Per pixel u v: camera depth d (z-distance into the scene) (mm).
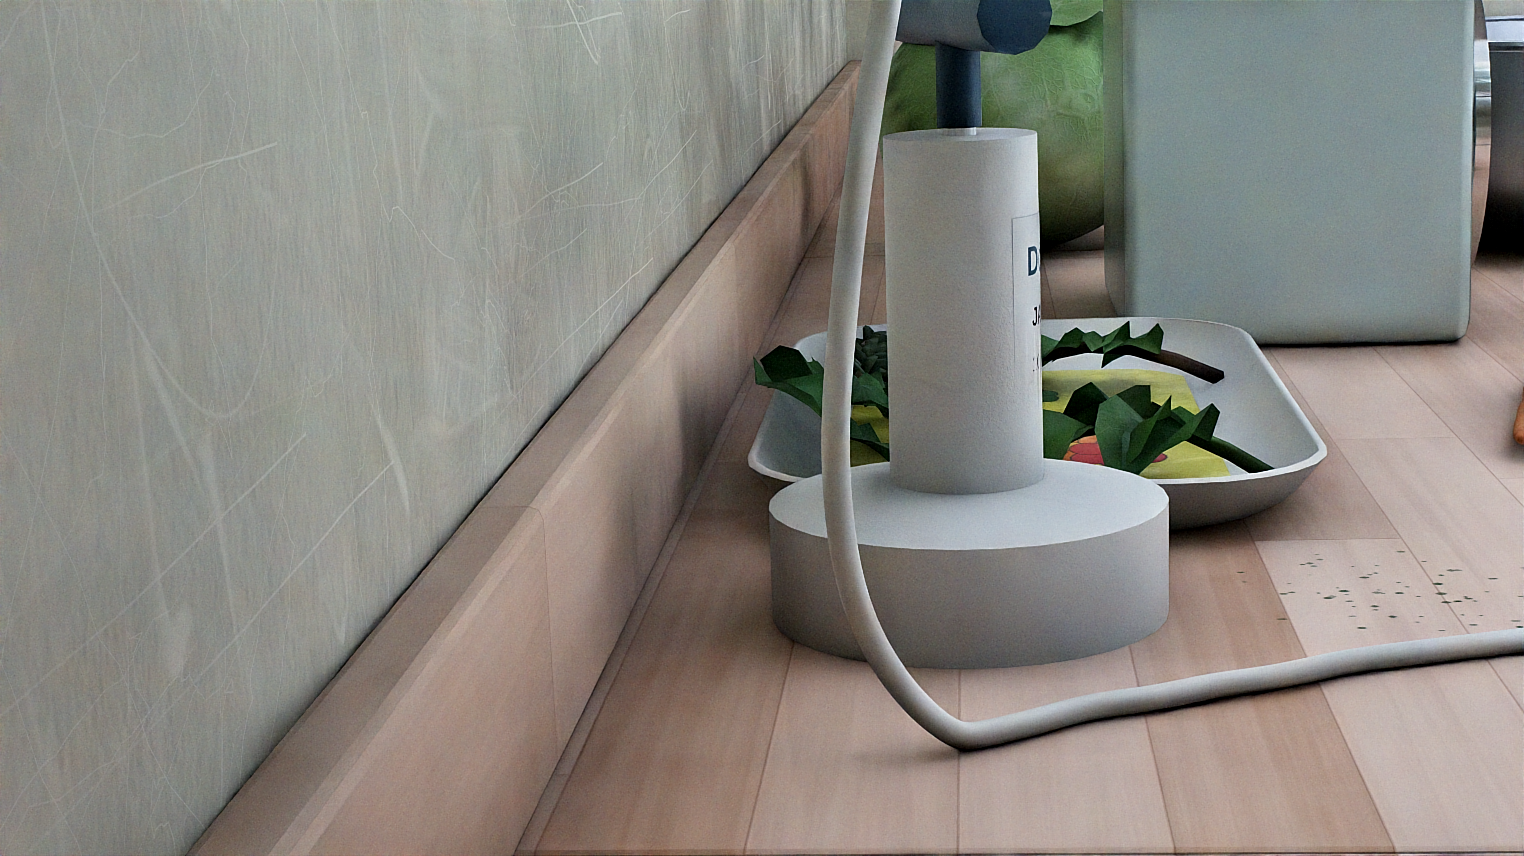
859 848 476
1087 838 476
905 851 474
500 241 559
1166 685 550
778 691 575
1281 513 726
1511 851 464
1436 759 513
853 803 500
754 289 1014
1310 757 517
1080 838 477
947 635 586
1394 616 615
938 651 587
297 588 387
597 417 604
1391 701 551
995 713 554
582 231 676
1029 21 569
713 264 874
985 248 598
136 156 316
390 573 448
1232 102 976
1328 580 652
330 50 413
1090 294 1160
